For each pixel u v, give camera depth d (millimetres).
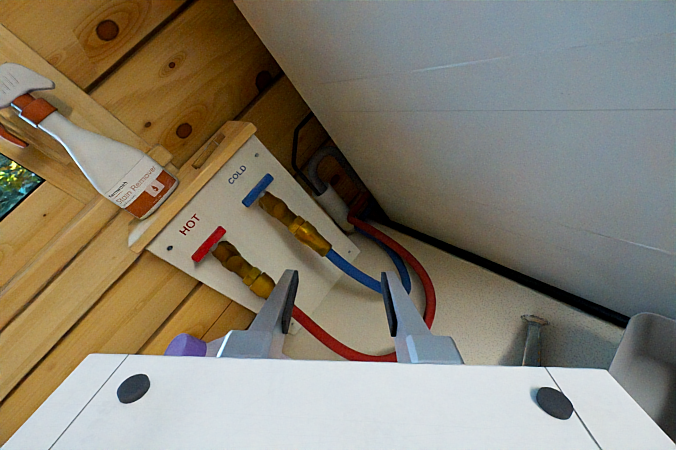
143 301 563
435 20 229
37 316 460
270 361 71
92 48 436
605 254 305
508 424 57
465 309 473
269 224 527
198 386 65
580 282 377
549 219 322
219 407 61
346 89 384
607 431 56
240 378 67
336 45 331
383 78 320
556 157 254
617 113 196
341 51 333
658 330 292
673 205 219
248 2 379
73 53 424
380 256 637
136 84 473
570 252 343
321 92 434
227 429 57
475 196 383
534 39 194
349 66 345
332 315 613
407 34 256
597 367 350
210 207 462
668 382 312
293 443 55
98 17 427
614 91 186
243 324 713
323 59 368
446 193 426
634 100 182
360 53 315
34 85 345
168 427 57
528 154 271
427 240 636
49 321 471
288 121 627
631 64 170
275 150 628
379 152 464
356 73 346
